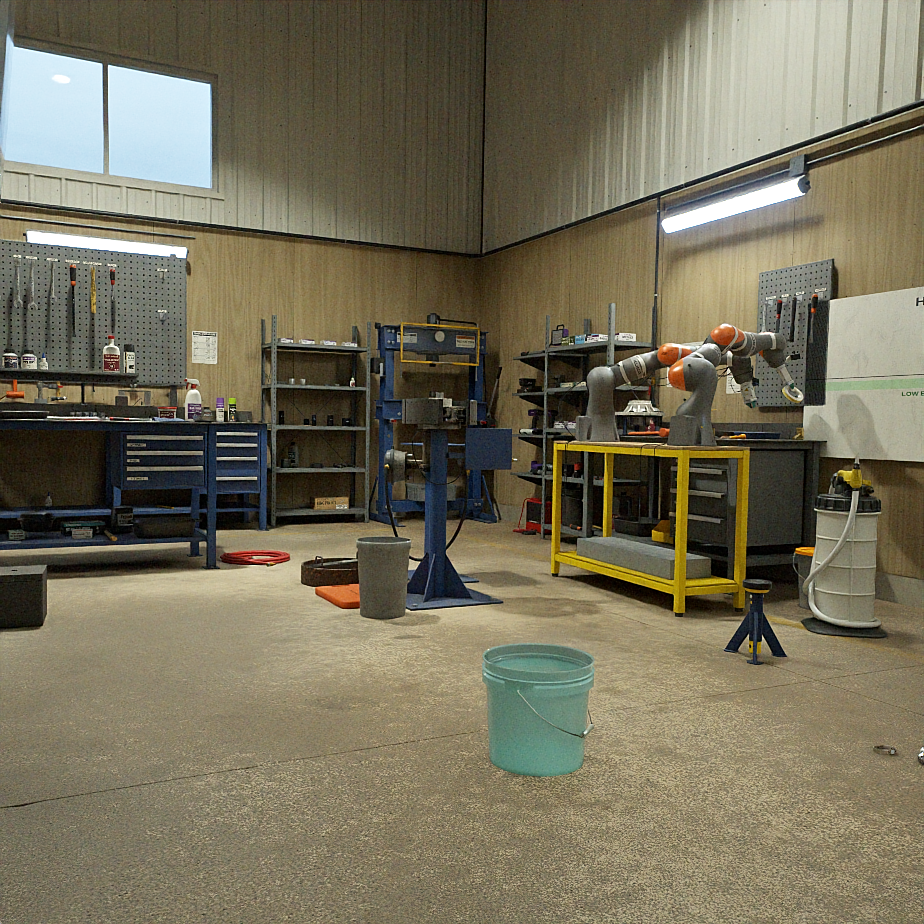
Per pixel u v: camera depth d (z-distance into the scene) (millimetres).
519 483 8427
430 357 8392
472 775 2362
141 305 5848
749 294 5796
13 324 5529
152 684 3125
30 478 7369
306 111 8238
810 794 2289
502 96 8709
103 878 1814
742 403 5856
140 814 2104
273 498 7844
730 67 5946
